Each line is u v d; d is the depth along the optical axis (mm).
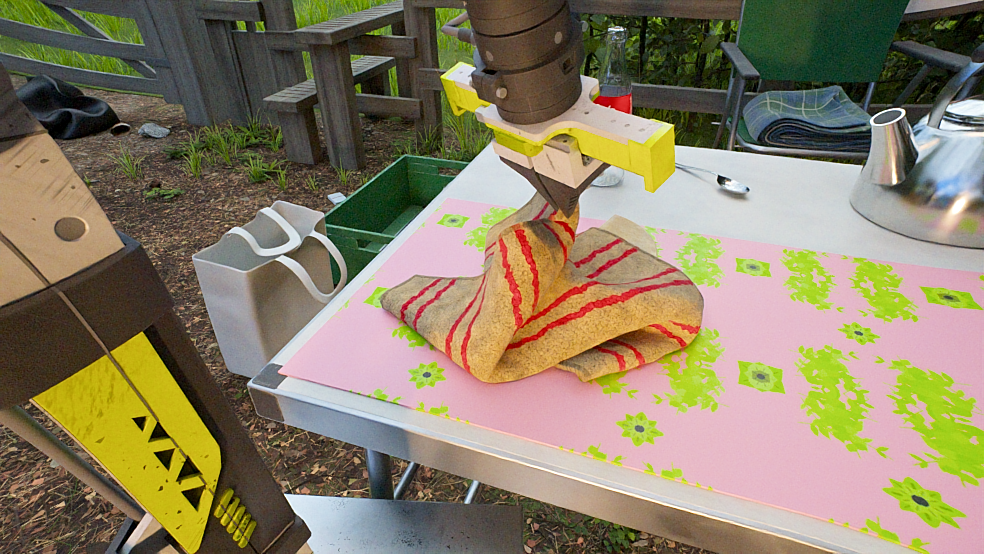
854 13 1681
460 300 441
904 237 563
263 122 3058
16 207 130
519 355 402
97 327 144
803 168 715
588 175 356
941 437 350
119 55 3158
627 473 332
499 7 282
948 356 412
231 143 2749
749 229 581
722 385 389
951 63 1437
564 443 349
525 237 385
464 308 427
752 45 1759
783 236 568
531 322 419
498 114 352
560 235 417
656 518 325
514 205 638
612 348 405
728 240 559
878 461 334
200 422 182
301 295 1448
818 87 2488
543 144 346
